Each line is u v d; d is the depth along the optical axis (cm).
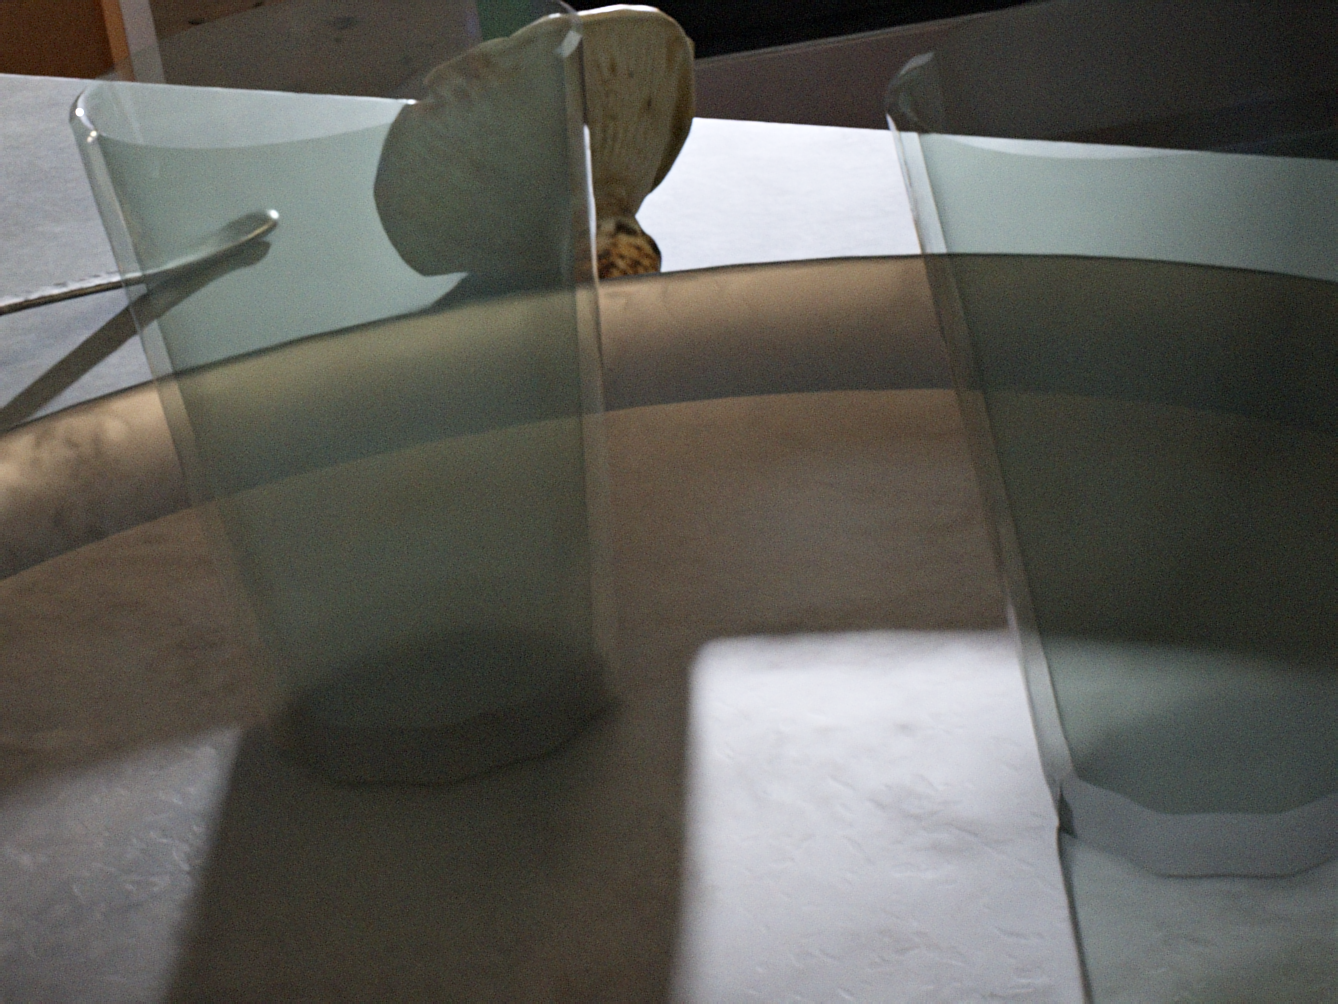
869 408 49.3
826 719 40.6
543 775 40.7
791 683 41.7
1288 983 33.3
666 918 37.0
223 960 37.9
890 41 215.1
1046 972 34.5
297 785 41.6
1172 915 35.0
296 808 41.0
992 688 40.6
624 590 45.1
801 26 247.9
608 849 38.7
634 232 54.8
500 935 37.3
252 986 37.2
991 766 38.8
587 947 36.7
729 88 216.4
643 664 43.0
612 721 41.7
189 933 38.6
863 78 215.9
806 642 42.7
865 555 44.7
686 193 60.9
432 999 36.3
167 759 42.9
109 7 261.7
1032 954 34.8
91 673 45.7
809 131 62.9
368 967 37.2
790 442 48.7
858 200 58.9
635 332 51.4
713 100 216.7
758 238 58.0
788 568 44.8
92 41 263.9
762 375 50.6
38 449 50.4
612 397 51.1
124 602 47.7
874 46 215.2
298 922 38.4
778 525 46.1
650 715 41.6
